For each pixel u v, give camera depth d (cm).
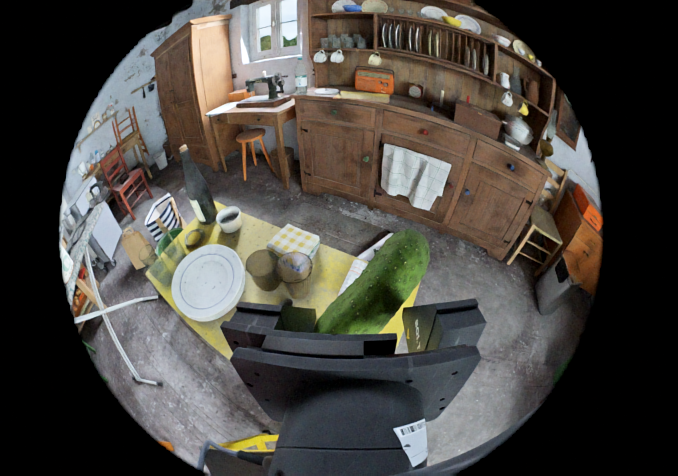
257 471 23.2
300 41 146.8
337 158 160.9
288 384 7.7
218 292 53.7
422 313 12.3
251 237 70.4
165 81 158.2
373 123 129.2
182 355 99.2
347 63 139.9
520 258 143.6
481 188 120.1
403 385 6.9
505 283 129.7
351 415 5.5
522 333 98.9
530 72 64.3
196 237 70.6
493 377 84.1
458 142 109.4
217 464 21.8
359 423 5.1
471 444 53.6
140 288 127.9
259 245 68.2
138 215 190.5
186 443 53.6
